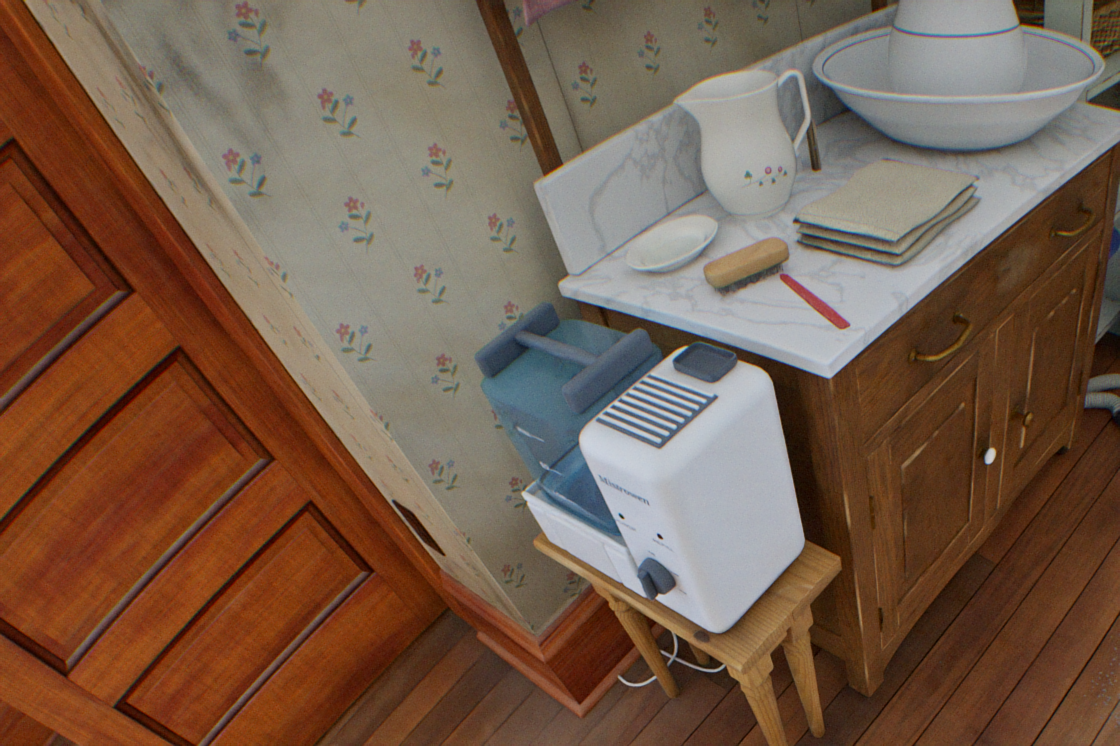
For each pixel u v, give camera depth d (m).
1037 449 1.325
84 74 0.483
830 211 0.732
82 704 1.034
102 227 0.694
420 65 0.589
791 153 0.760
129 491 0.940
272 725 1.392
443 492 0.957
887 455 0.895
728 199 0.792
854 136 0.913
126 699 1.106
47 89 0.526
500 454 0.997
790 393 0.788
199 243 0.713
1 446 0.742
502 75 0.660
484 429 0.952
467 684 1.513
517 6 0.613
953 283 0.790
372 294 0.720
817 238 0.762
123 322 0.792
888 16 0.891
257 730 1.368
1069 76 0.803
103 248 0.712
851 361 0.722
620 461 0.664
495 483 1.019
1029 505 1.484
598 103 0.768
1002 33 0.707
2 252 0.615
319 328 0.695
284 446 1.109
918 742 1.300
